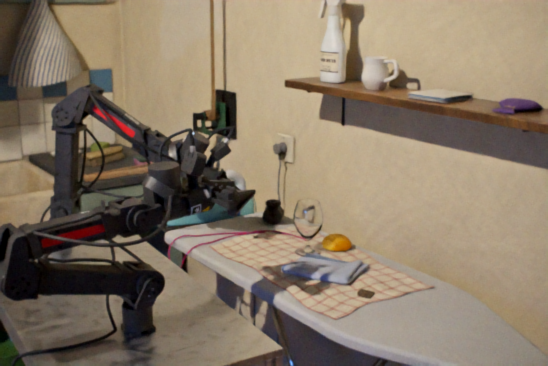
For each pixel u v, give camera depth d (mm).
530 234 1553
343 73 1852
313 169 2136
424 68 1727
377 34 1837
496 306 1657
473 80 1615
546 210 1512
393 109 1831
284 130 2225
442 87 1690
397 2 1765
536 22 1465
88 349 1378
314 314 1495
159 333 1443
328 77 1861
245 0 2291
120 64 3097
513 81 1531
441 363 1307
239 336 1432
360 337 1396
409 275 1695
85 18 2964
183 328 1465
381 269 1734
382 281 1663
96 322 1490
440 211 1753
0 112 2836
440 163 1730
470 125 1640
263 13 2223
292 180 2230
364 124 1927
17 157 2914
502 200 1600
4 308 1554
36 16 2779
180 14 2641
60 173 1849
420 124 1764
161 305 1572
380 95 1653
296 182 2215
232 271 1726
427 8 1691
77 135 1851
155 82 2886
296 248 1872
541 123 1322
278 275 1696
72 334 1438
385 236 1926
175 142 1817
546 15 1445
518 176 1556
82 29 2967
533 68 1487
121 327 1458
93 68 3030
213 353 1365
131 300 1419
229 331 1453
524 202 1553
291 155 2196
